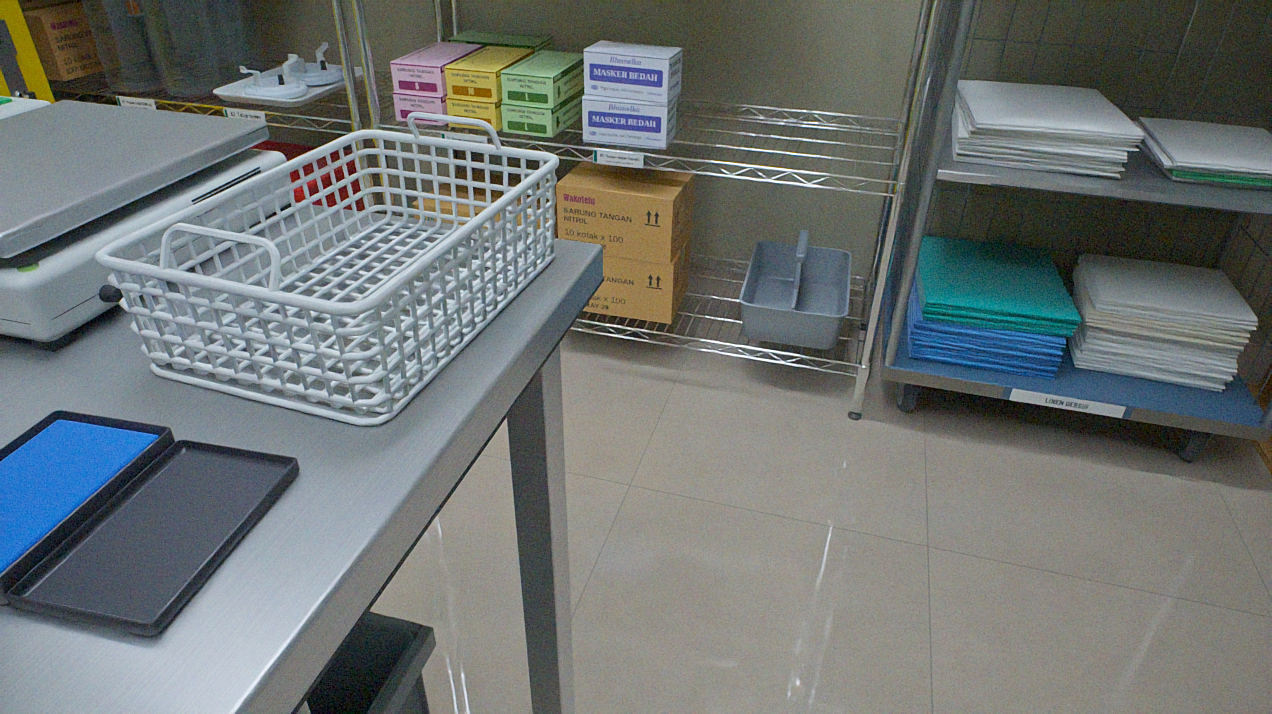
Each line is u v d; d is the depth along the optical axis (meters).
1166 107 1.808
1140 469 1.754
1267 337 1.655
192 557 0.365
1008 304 1.693
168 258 0.436
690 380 2.013
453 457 0.452
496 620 1.381
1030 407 1.943
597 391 1.965
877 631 1.377
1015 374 1.742
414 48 2.230
